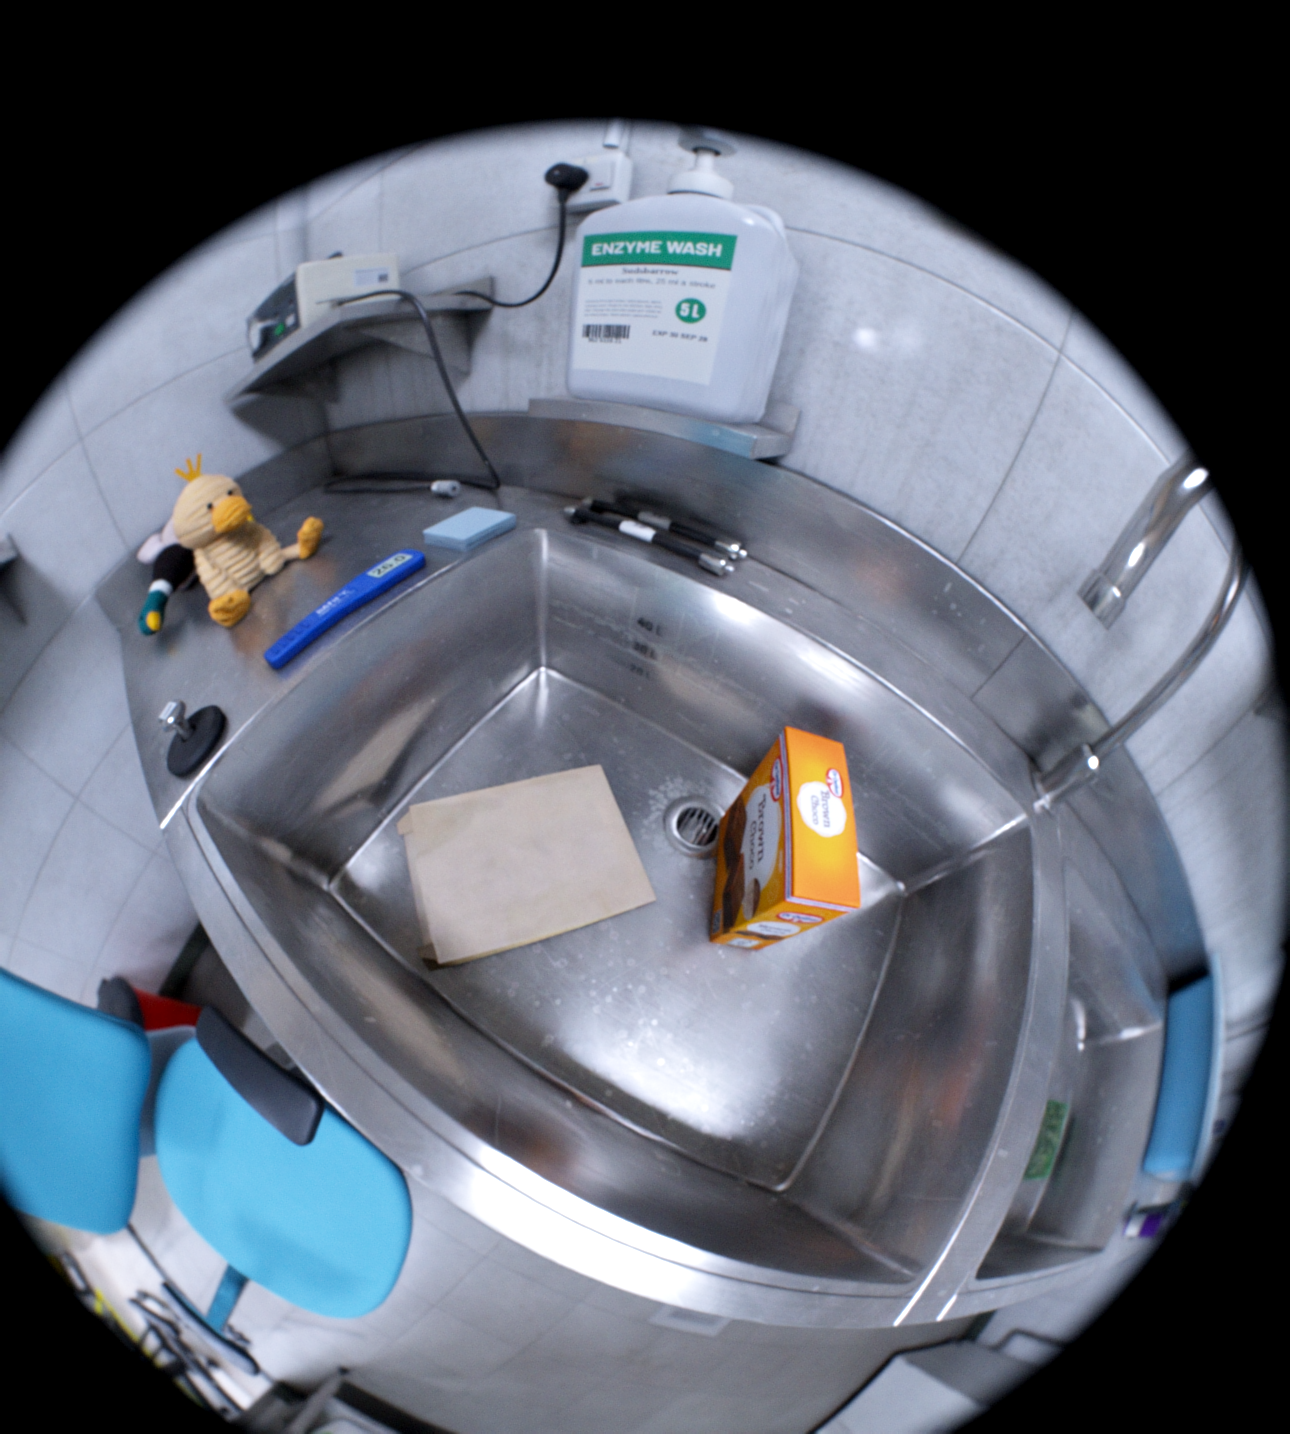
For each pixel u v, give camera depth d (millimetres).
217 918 167
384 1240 303
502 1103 202
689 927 414
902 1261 105
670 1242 119
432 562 333
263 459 390
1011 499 145
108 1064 167
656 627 409
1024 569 184
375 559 340
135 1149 163
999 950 232
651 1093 335
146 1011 478
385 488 458
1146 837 176
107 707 368
